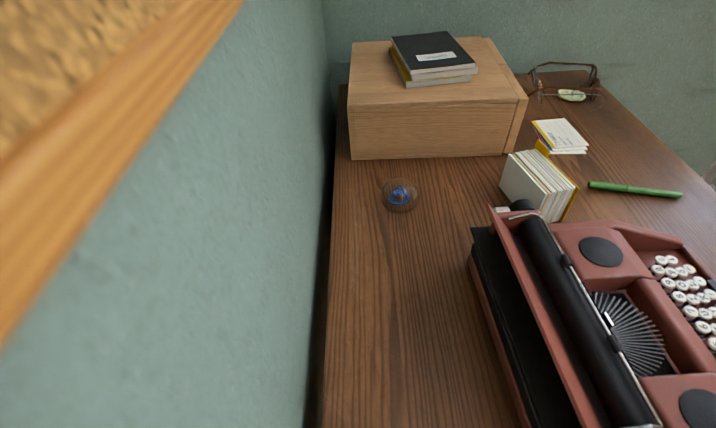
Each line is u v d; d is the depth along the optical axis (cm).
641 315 43.3
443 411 39.9
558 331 38.9
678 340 36.6
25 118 7.9
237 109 25.5
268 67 34.6
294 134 46.0
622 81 103.3
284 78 41.6
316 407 52.8
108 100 9.7
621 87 104.6
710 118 112.4
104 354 11.8
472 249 50.3
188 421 16.9
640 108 109.6
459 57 67.1
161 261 15.3
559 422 33.5
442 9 89.1
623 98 107.1
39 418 9.4
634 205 60.0
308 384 47.4
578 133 74.6
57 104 8.8
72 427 10.4
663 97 107.0
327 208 80.0
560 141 73.1
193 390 17.5
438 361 43.8
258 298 28.2
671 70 101.1
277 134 36.9
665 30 93.3
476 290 50.4
